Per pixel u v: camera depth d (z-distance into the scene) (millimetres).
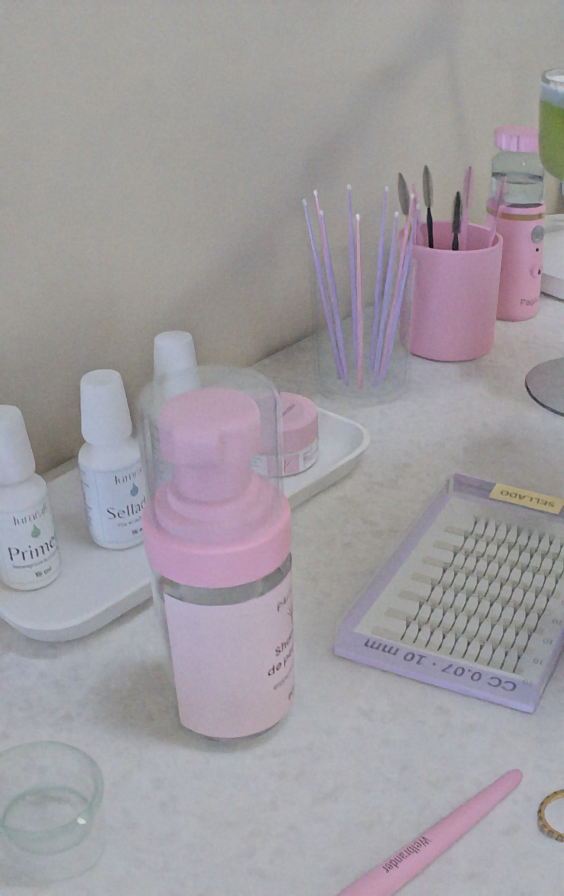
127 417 375
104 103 415
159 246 472
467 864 263
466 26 614
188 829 278
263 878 261
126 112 426
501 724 312
